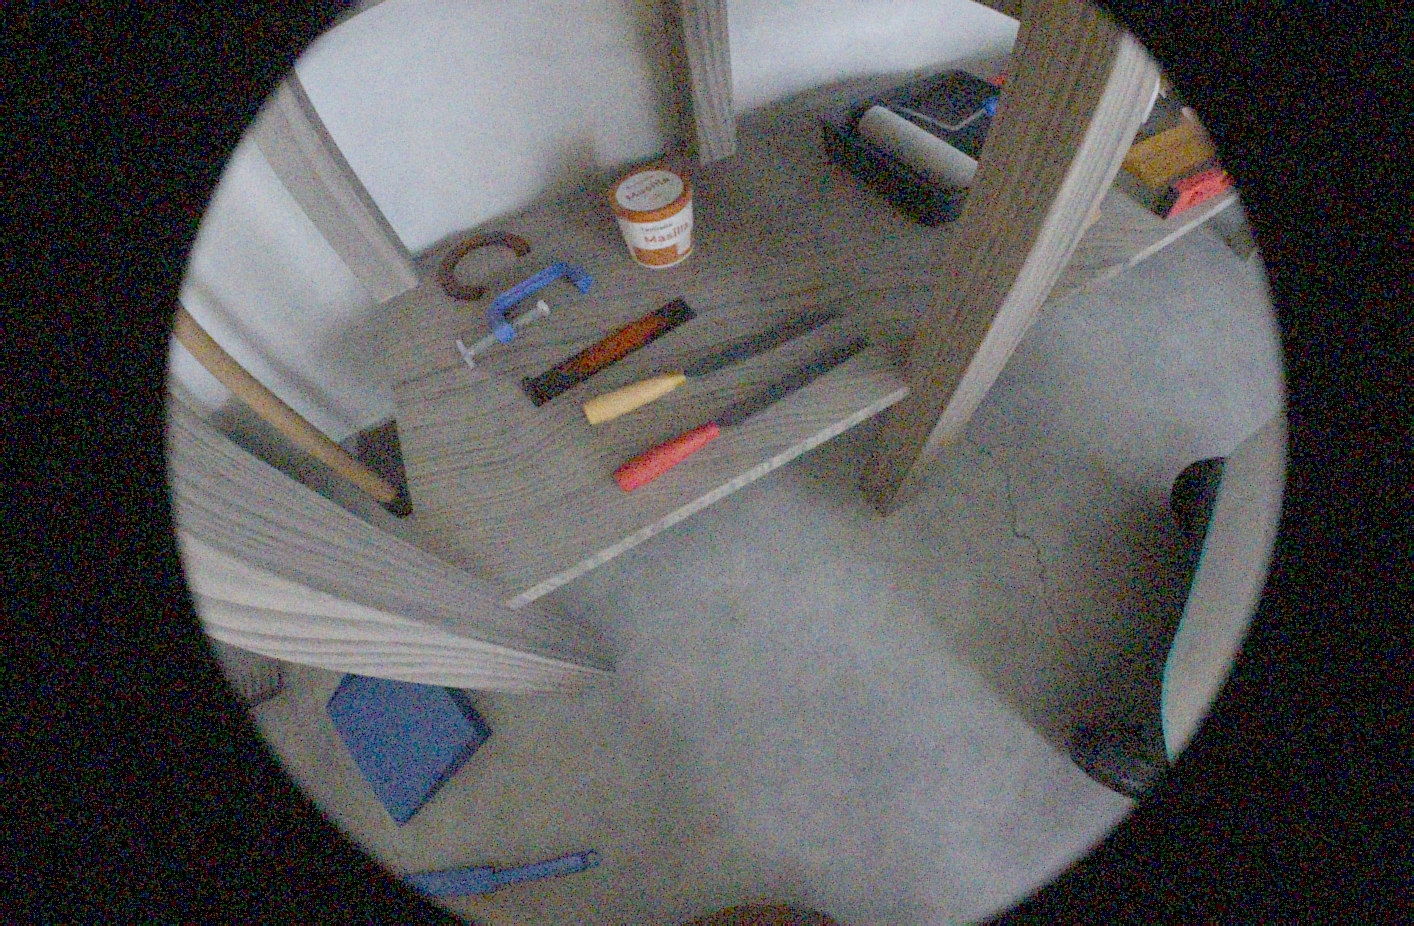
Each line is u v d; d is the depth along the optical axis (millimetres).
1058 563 730
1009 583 723
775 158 782
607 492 499
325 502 260
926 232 664
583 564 465
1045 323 973
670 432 530
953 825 568
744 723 658
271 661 730
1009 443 843
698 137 746
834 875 552
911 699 655
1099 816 540
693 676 695
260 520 201
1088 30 212
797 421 525
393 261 650
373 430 966
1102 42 209
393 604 278
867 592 736
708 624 731
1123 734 481
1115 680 633
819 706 662
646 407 549
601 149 802
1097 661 650
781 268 647
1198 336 929
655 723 666
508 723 675
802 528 796
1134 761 448
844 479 834
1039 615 694
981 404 887
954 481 816
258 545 193
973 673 664
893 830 574
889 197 699
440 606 332
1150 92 242
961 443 851
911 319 585
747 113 880
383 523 857
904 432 604
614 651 720
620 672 704
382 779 633
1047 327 968
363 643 273
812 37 817
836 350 562
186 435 170
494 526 489
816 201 715
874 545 772
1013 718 627
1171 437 818
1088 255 623
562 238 717
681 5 583
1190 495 681
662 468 488
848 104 741
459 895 508
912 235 662
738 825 593
